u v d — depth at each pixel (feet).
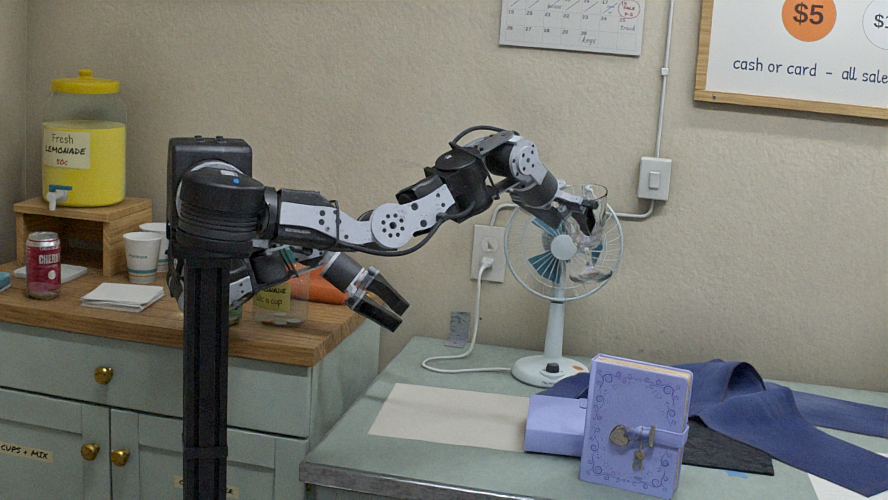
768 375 7.130
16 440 6.743
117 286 6.874
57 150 7.211
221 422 5.158
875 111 6.609
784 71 6.718
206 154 4.807
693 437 5.945
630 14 6.879
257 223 4.676
